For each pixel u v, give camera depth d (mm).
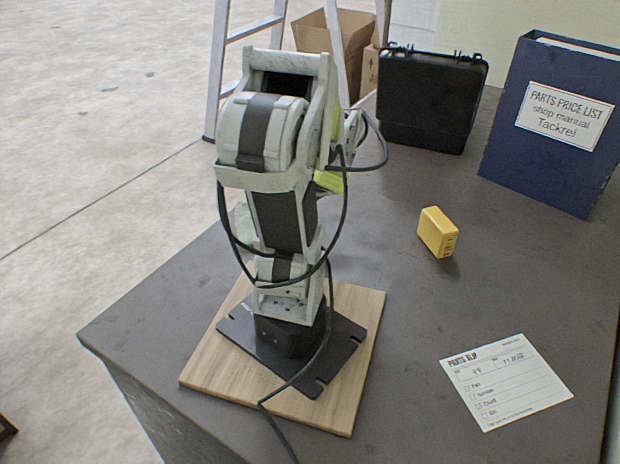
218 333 605
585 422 523
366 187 894
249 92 353
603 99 696
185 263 724
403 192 882
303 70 368
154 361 584
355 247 757
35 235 1890
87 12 4615
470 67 790
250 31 2194
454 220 815
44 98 2960
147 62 3477
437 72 817
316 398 533
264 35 4013
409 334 621
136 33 4052
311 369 554
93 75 3271
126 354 591
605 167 745
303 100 348
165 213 2013
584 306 661
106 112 2797
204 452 637
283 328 533
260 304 547
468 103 843
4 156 2386
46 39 3928
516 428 518
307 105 355
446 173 936
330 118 392
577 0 1222
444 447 501
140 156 2390
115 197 2104
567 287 690
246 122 330
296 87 432
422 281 698
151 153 2414
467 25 1422
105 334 616
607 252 753
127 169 2291
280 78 417
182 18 4431
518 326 632
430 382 564
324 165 394
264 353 571
